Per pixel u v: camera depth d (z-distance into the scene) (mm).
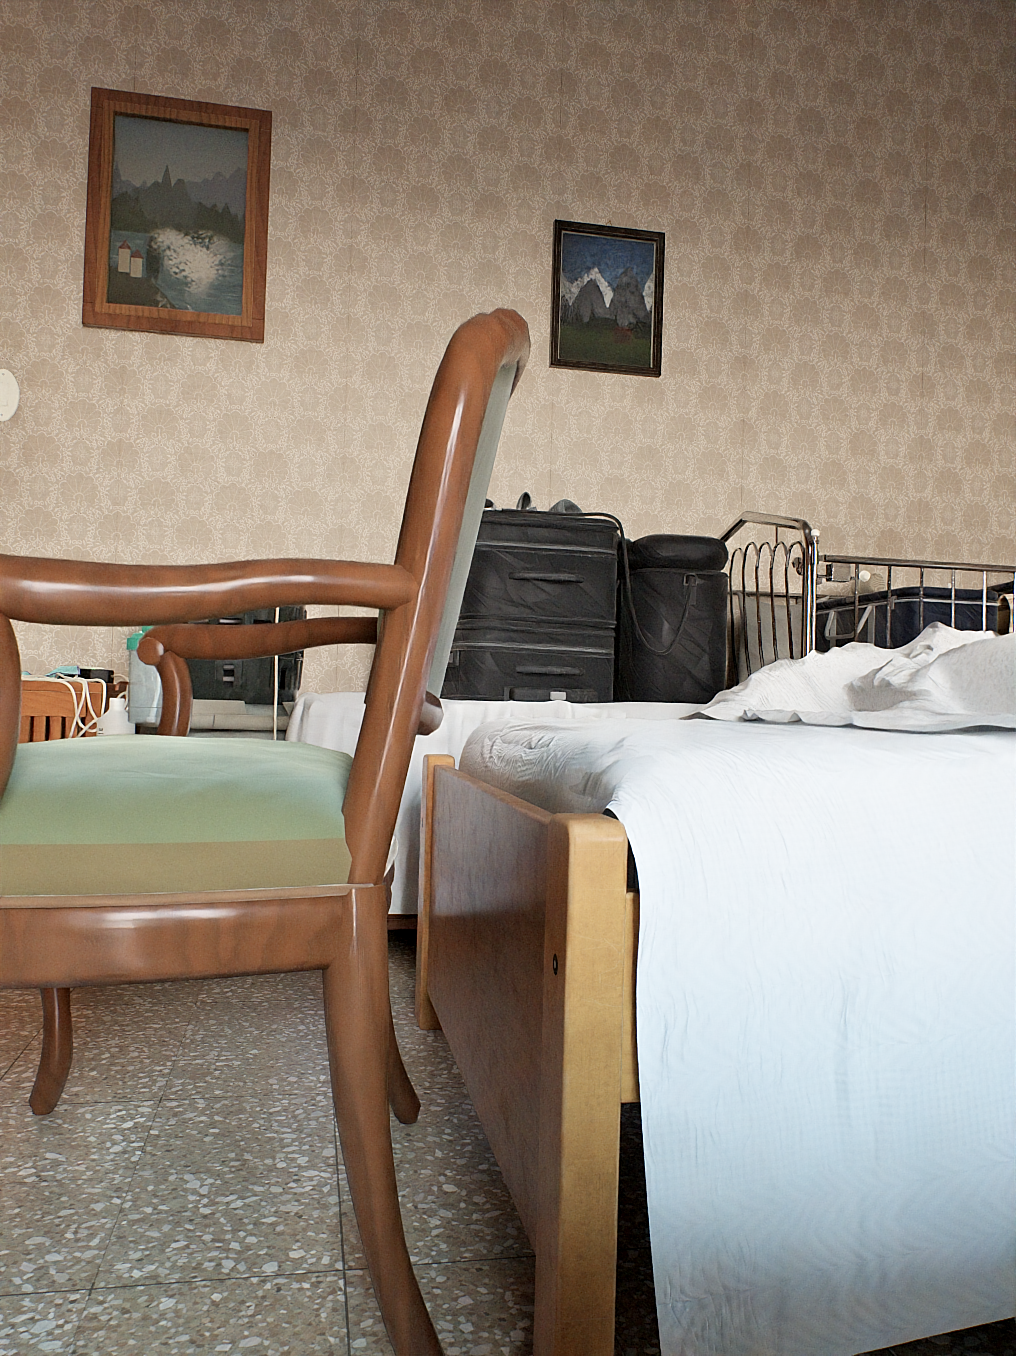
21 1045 1397
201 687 2006
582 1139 695
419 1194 1007
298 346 2573
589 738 967
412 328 2629
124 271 2485
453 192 2657
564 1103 695
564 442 2700
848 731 978
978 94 2956
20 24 2463
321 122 2595
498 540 2095
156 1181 1018
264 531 2548
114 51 2503
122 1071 1312
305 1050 1411
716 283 2790
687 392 2768
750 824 746
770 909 728
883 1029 735
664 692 2170
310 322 2580
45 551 2450
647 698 2177
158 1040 1434
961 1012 739
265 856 698
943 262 2924
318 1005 1620
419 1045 1445
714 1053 707
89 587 649
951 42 2943
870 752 814
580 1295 693
